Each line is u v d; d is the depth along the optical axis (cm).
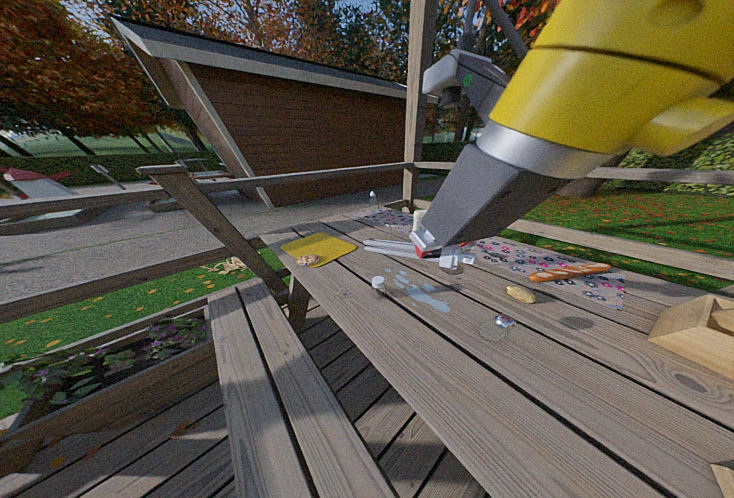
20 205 45.6
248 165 275.5
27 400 53.0
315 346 98.2
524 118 7.9
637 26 5.1
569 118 7.0
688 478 18.9
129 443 66.1
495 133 9.3
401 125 403.4
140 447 65.1
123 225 276.2
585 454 20.6
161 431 68.7
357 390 78.4
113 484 57.9
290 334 62.7
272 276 106.1
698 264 66.5
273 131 271.7
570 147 7.9
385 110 360.7
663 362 28.7
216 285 143.7
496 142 9.3
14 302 55.4
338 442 39.3
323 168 350.7
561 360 29.5
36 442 66.2
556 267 51.2
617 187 377.2
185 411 73.8
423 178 576.1
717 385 25.9
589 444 21.3
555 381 26.9
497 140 9.3
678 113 6.2
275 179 77.7
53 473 60.7
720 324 28.4
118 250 202.6
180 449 64.3
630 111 6.4
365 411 80.0
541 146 8.2
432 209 15.7
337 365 87.7
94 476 59.5
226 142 262.0
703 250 163.2
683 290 42.1
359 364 87.8
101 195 52.4
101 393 56.1
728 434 21.6
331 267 54.8
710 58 5.2
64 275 162.5
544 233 95.6
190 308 89.7
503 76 10.9
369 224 84.5
